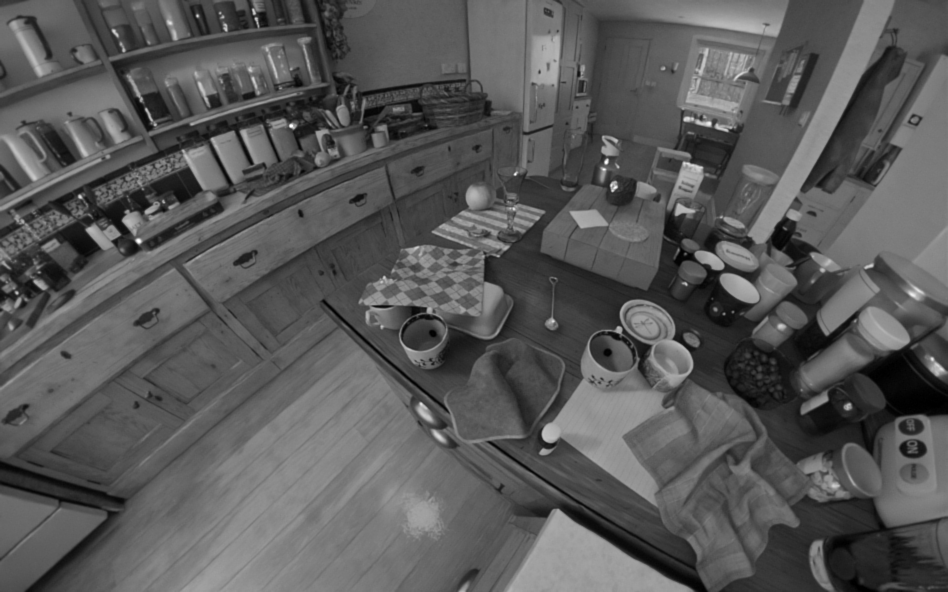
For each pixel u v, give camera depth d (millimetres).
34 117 415
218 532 691
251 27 911
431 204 1793
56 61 379
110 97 607
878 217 305
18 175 428
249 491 828
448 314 433
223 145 991
